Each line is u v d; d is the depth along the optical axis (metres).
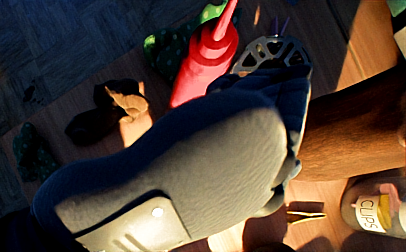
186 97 0.197
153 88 0.314
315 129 0.187
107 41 1.044
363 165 0.167
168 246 0.061
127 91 0.286
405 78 0.123
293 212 0.289
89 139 0.326
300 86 0.051
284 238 0.305
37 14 1.094
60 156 0.356
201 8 0.288
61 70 1.107
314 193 0.290
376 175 0.273
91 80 0.330
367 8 0.251
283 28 0.264
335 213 0.288
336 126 0.168
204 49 0.143
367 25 0.254
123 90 0.285
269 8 0.273
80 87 0.335
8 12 1.124
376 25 0.252
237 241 0.318
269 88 0.058
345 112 0.161
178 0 0.960
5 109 1.198
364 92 0.149
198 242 0.329
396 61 0.252
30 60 1.133
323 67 0.270
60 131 0.350
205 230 0.057
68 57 1.091
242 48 0.285
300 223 0.298
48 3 1.076
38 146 0.348
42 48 1.112
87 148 0.345
